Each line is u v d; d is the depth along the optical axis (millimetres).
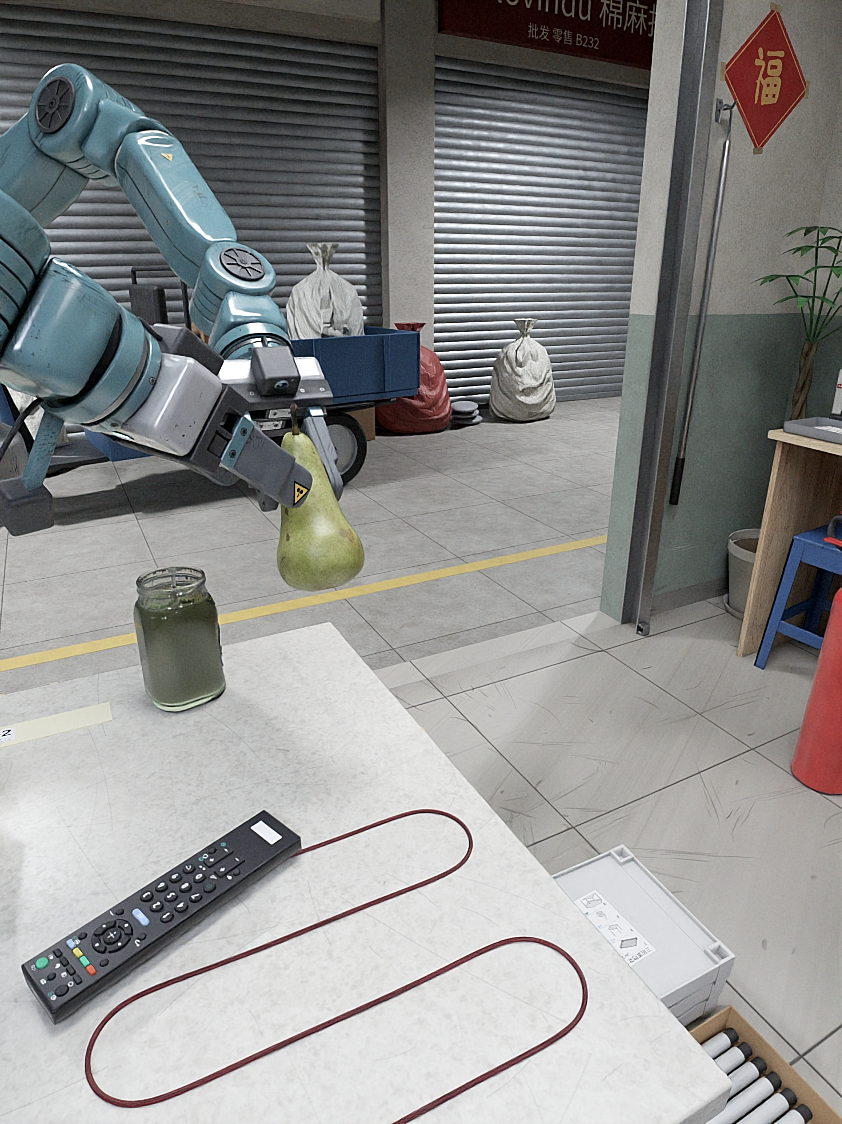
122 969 429
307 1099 375
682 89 1890
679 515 2480
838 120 2184
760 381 2441
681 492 2444
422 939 471
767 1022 1169
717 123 1990
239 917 487
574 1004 427
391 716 711
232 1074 387
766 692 2115
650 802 1678
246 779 622
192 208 642
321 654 825
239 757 650
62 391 342
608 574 2548
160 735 680
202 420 389
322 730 689
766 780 1746
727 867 1489
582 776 1769
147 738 675
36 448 375
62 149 688
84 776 623
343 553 530
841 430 1990
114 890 507
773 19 1955
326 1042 405
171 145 675
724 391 2374
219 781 619
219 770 633
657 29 1918
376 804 593
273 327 605
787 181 2188
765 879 1456
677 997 1084
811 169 2218
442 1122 365
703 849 1537
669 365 2108
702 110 1851
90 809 584
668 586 2584
